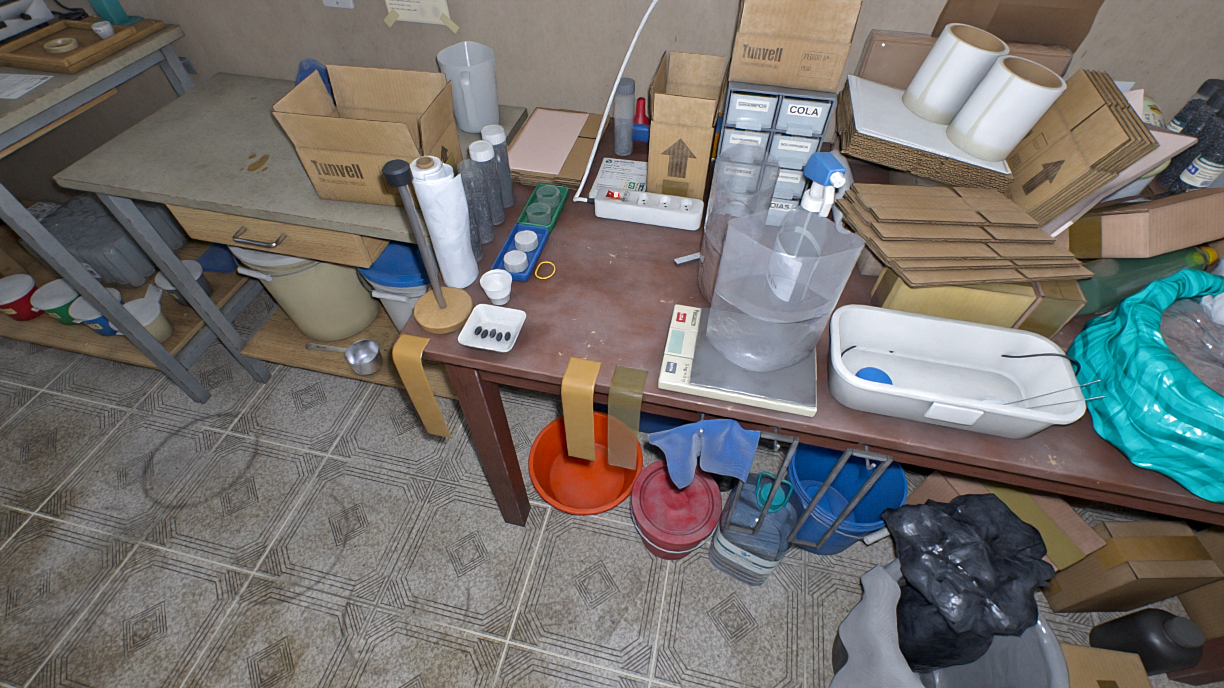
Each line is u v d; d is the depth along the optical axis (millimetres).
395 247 1351
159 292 1686
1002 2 914
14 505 1436
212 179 1100
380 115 1065
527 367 788
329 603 1279
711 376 745
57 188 1985
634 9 1094
